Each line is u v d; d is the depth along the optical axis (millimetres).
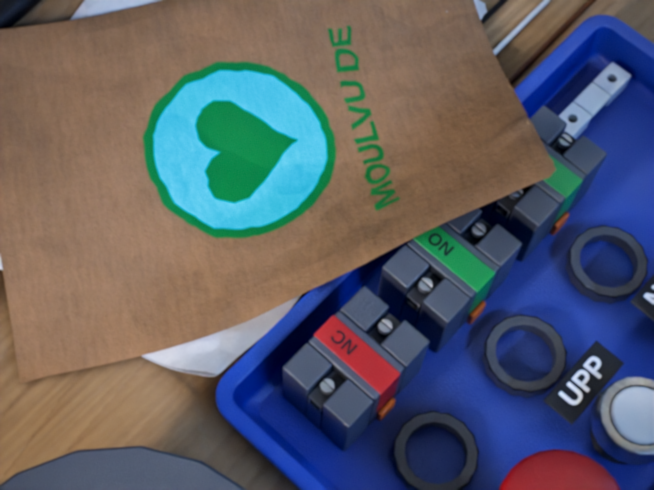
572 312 413
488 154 401
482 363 404
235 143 433
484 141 409
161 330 404
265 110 439
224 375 380
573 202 420
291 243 414
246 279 409
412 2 464
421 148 427
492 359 397
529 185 401
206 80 438
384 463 387
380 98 445
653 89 449
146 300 409
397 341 371
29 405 395
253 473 388
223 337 399
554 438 393
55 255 409
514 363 404
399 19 460
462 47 455
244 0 453
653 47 440
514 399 398
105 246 413
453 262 383
